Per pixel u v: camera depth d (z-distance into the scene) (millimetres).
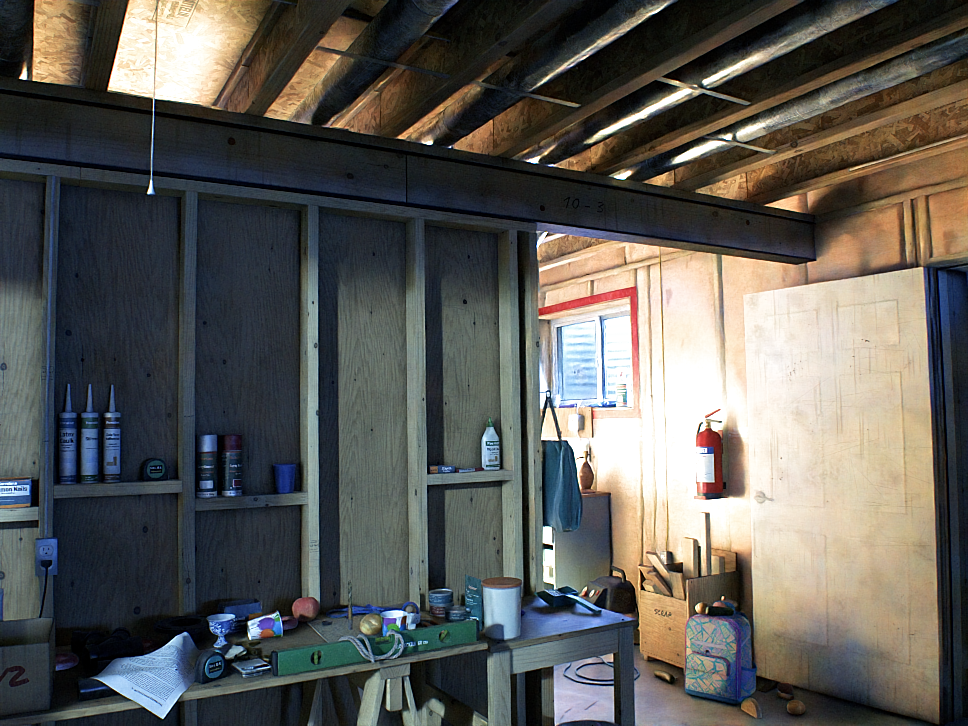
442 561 2985
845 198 3912
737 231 3760
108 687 1788
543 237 4217
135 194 2517
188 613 2435
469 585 2590
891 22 2195
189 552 2450
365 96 2990
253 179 2611
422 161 2932
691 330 4820
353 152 2797
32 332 2344
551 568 5342
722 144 3048
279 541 2682
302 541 2702
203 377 2591
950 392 3528
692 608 4218
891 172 3680
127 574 2434
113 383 2451
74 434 2341
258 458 2665
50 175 2315
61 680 1912
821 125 2965
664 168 3338
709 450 4463
